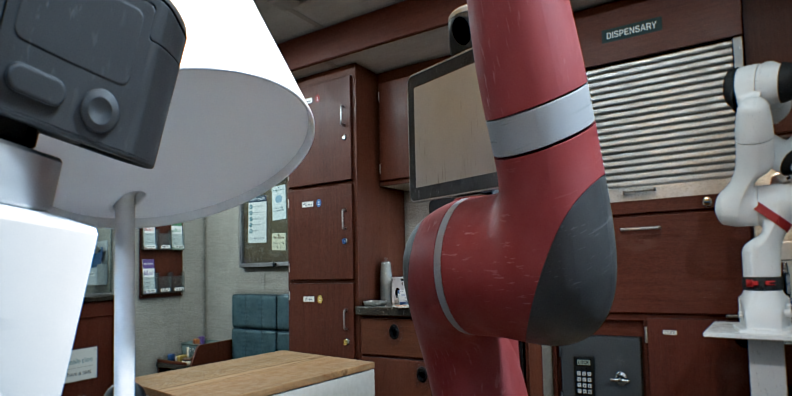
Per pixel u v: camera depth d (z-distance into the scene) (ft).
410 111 2.802
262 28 1.149
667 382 7.498
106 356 13.026
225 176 1.370
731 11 7.259
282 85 1.062
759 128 5.655
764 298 5.709
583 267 1.680
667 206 7.587
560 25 1.606
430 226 2.155
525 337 1.874
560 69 1.605
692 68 7.580
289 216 10.936
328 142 10.456
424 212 11.370
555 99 1.622
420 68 10.382
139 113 0.622
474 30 1.707
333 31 9.978
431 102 2.676
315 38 10.212
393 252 11.146
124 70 0.610
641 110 7.915
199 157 1.242
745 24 7.496
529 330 1.825
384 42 9.362
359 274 10.043
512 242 1.765
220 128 1.163
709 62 7.463
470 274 1.924
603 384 8.059
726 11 7.291
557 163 1.634
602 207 1.691
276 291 13.602
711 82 7.441
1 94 0.529
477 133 2.428
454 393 2.315
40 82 0.549
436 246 2.073
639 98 7.936
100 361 12.892
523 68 1.607
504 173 1.750
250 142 1.260
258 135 1.244
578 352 8.276
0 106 0.534
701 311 7.309
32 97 0.546
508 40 1.608
